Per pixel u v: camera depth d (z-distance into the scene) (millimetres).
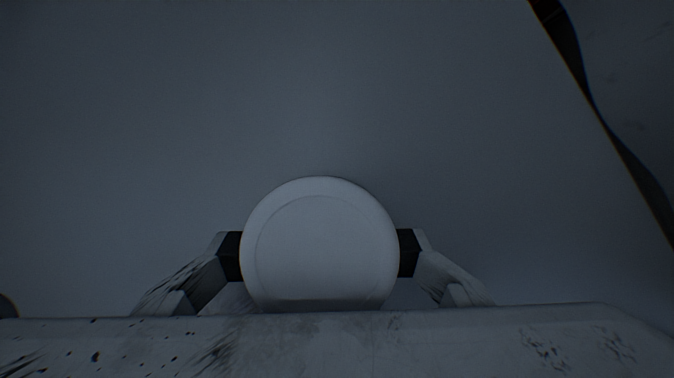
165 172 221
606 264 224
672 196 217
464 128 218
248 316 65
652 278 224
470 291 80
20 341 57
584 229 222
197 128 219
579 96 217
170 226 224
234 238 103
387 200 222
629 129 205
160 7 214
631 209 221
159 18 215
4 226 225
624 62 186
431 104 217
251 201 222
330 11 214
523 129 218
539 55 215
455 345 58
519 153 219
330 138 219
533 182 221
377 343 58
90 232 225
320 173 221
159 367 53
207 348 57
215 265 95
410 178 221
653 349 57
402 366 54
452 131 219
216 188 222
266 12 214
